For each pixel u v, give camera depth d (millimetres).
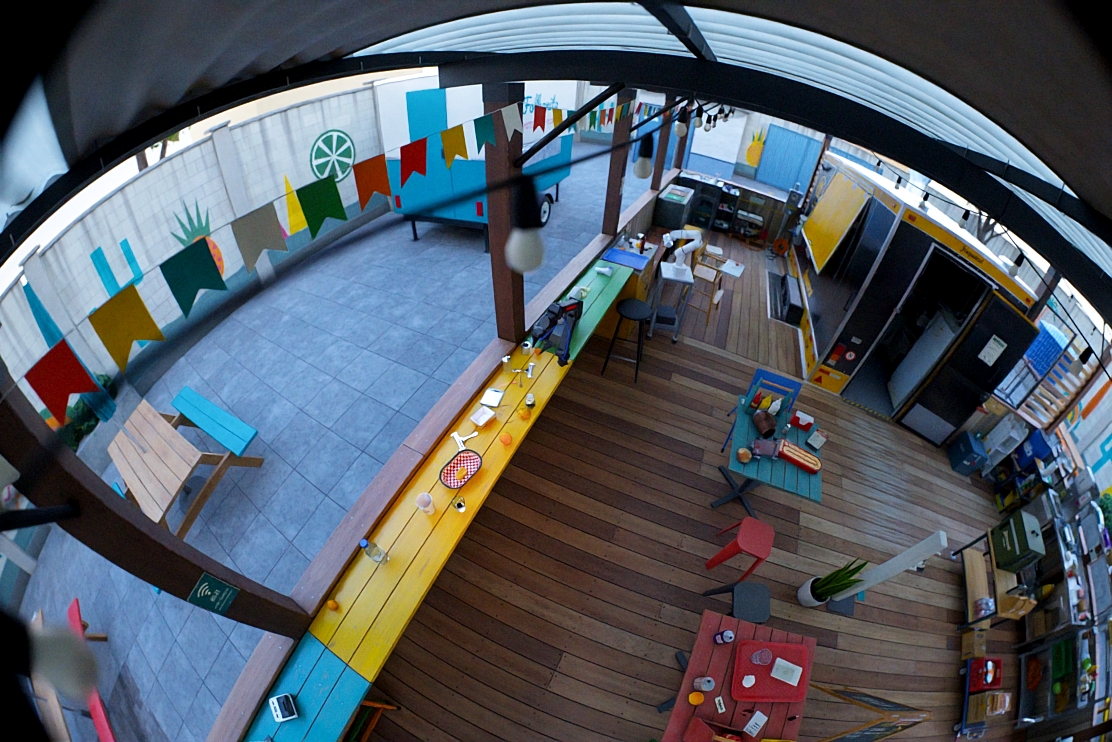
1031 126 182
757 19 500
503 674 1826
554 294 2759
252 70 506
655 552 2459
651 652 1979
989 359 2316
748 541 2083
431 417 1887
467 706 1655
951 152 690
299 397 3113
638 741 1575
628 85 2516
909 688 1548
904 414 3367
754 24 522
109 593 1165
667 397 3490
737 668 1323
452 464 1736
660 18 467
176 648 1253
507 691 1754
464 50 1274
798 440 2296
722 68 924
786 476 2092
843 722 1499
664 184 5402
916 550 1504
